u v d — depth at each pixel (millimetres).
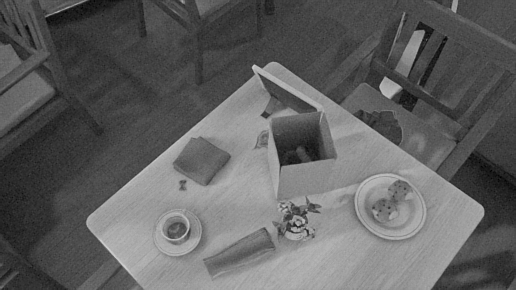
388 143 1502
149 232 1359
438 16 1594
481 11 2822
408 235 1319
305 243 1334
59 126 2439
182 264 1309
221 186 1433
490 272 2006
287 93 1425
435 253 1312
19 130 1956
